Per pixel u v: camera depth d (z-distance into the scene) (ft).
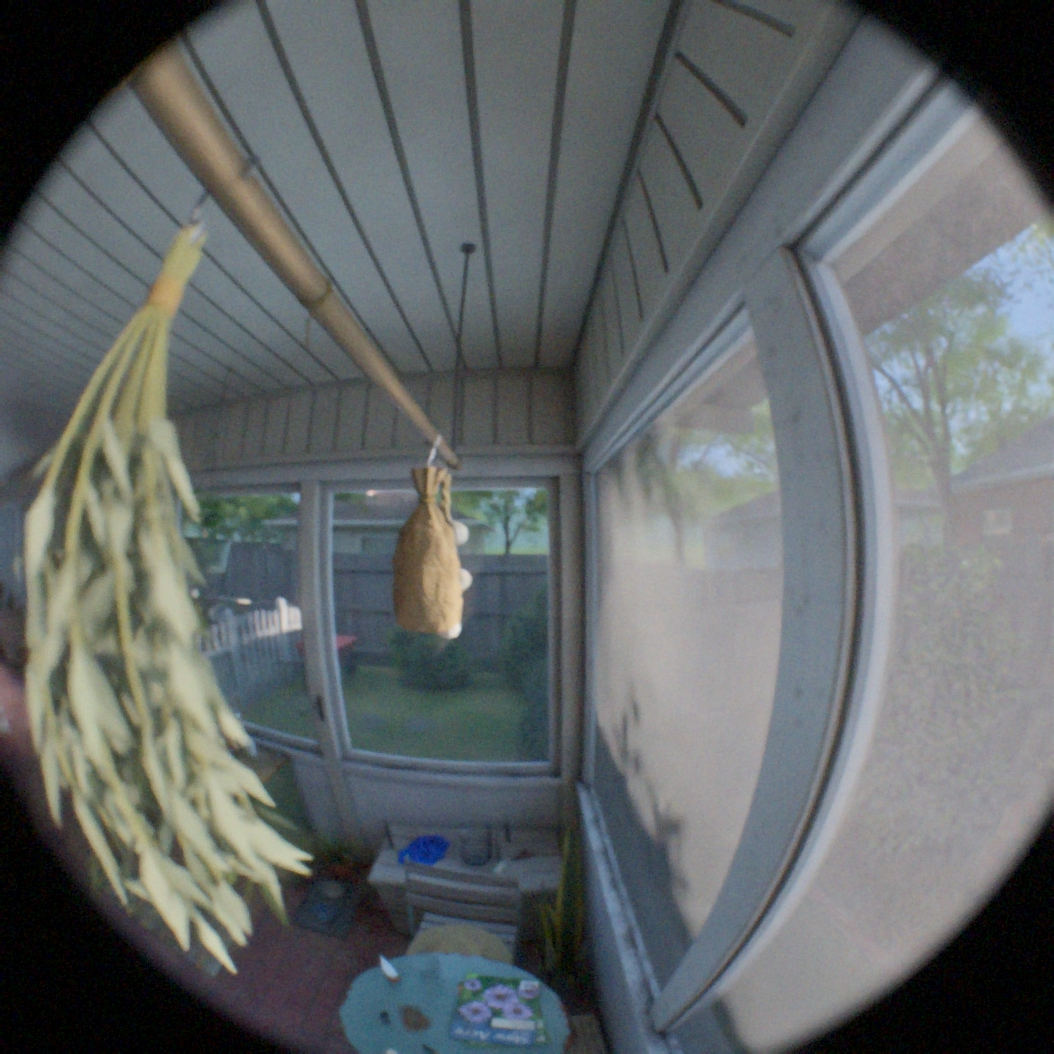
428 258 2.667
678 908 1.307
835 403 0.770
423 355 4.519
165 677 0.203
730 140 0.740
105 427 0.186
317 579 4.902
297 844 3.720
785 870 0.636
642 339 2.063
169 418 4.763
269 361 3.937
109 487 0.175
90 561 0.166
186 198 1.098
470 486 5.225
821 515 0.834
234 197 0.284
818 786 0.672
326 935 2.223
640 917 1.794
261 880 0.173
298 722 4.873
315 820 4.457
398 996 0.876
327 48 0.523
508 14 0.561
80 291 1.047
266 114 0.811
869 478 0.725
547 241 2.572
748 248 0.986
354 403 4.946
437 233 2.358
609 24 0.609
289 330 3.356
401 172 1.677
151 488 0.218
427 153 1.549
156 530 0.216
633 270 2.125
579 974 1.866
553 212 2.203
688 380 1.950
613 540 3.893
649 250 1.764
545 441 4.999
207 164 0.195
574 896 2.346
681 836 1.606
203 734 0.265
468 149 1.564
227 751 3.919
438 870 2.703
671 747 2.033
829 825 0.656
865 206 0.513
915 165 0.254
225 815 0.177
